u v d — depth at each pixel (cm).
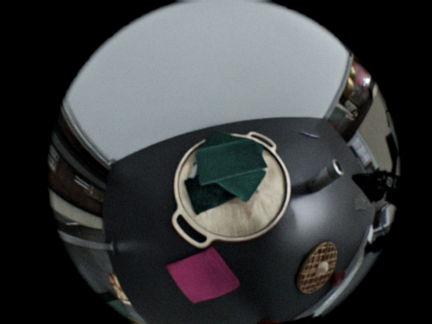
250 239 20.7
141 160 32.4
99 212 74.5
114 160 30.5
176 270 16.5
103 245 12.5
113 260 13.5
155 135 33.5
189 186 26.6
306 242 19.8
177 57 14.9
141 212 23.7
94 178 31.7
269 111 41.5
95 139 19.0
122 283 9.5
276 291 13.5
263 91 31.8
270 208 24.9
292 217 23.8
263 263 18.5
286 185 27.1
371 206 18.4
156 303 9.3
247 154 28.6
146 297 9.7
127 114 21.6
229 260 19.3
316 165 32.1
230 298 13.5
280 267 17.4
